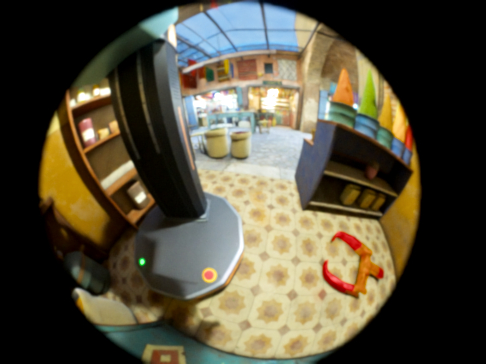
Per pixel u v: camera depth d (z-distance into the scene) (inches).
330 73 57.82
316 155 21.91
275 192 36.45
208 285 9.83
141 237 14.94
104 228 18.38
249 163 55.81
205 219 17.72
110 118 14.57
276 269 17.68
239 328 8.96
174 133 9.13
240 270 18.66
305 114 135.18
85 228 11.61
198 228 16.67
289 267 17.37
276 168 49.97
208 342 6.34
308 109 126.39
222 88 170.18
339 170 18.97
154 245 13.96
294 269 16.74
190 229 16.56
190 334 7.40
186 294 8.70
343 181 31.76
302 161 33.14
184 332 7.55
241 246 13.88
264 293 14.18
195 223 17.48
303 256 18.45
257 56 99.73
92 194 14.76
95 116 9.61
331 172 18.35
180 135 9.77
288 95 179.49
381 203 13.32
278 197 34.37
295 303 10.98
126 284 12.77
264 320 9.71
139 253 12.43
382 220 13.11
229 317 10.96
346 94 7.59
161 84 5.46
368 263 7.83
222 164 57.23
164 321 7.56
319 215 26.12
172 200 14.76
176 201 14.90
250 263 19.65
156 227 16.86
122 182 20.46
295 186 38.03
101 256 14.30
